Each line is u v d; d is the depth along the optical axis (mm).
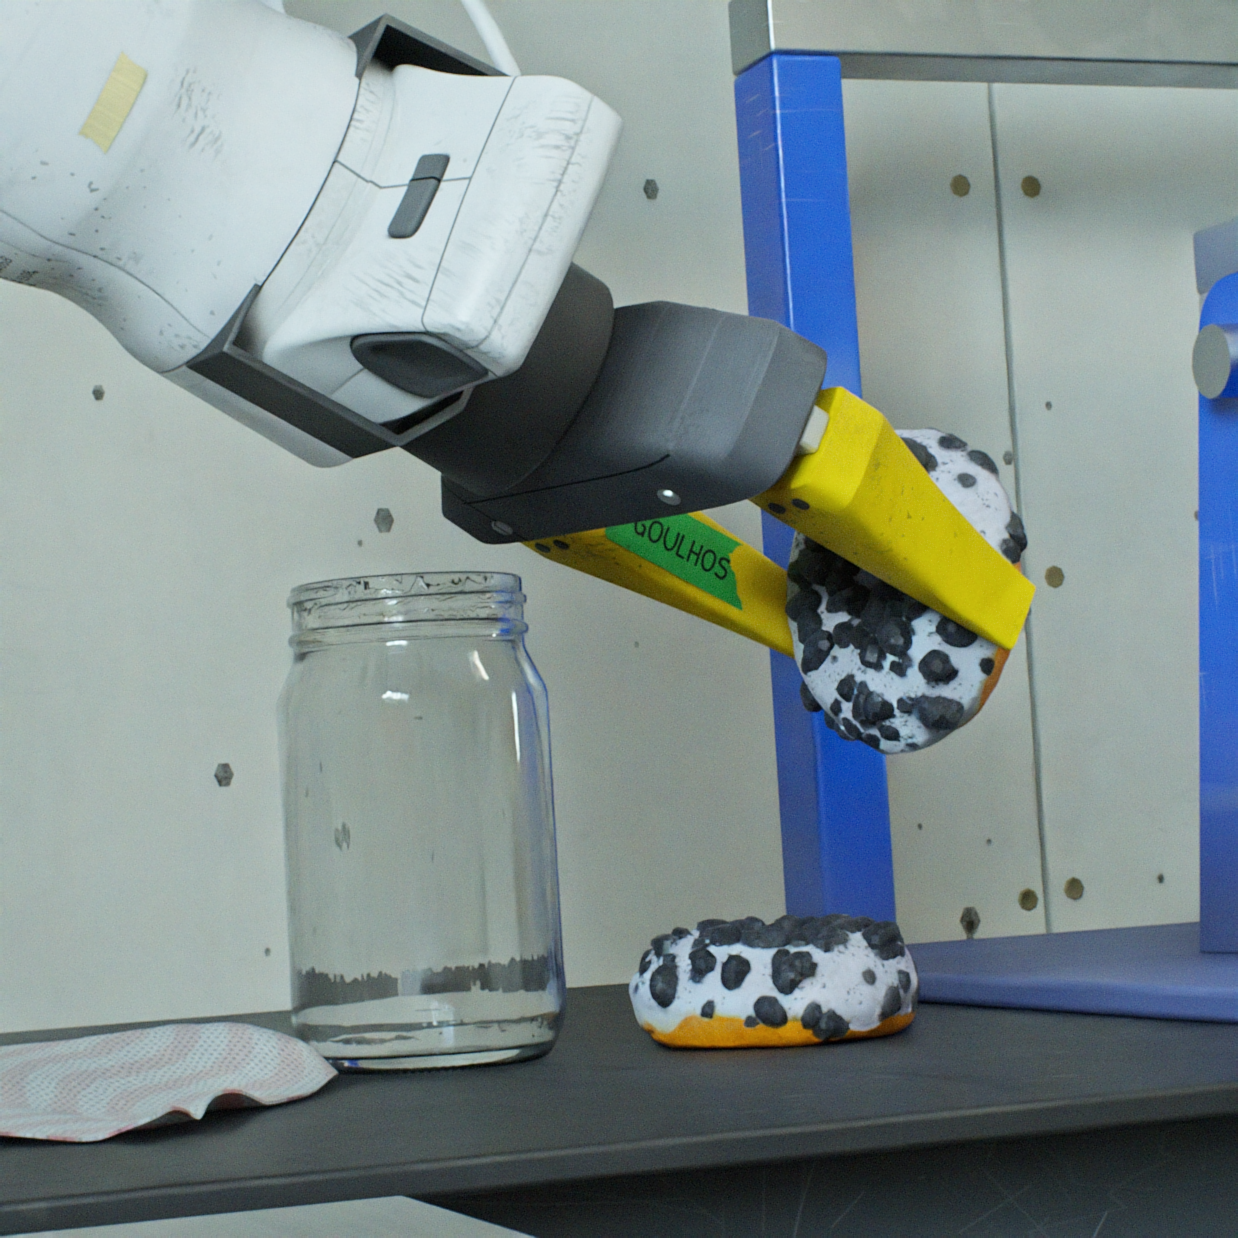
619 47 1357
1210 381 1027
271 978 1269
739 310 1365
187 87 682
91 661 1256
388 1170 638
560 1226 691
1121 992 928
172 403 1276
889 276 1391
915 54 1231
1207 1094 703
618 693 1331
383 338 682
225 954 1264
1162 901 1411
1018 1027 914
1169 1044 819
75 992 1242
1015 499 1403
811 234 1208
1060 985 964
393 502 1304
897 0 1230
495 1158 646
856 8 1223
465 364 678
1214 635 1058
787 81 1211
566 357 740
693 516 838
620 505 759
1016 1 1248
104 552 1261
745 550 846
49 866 1243
